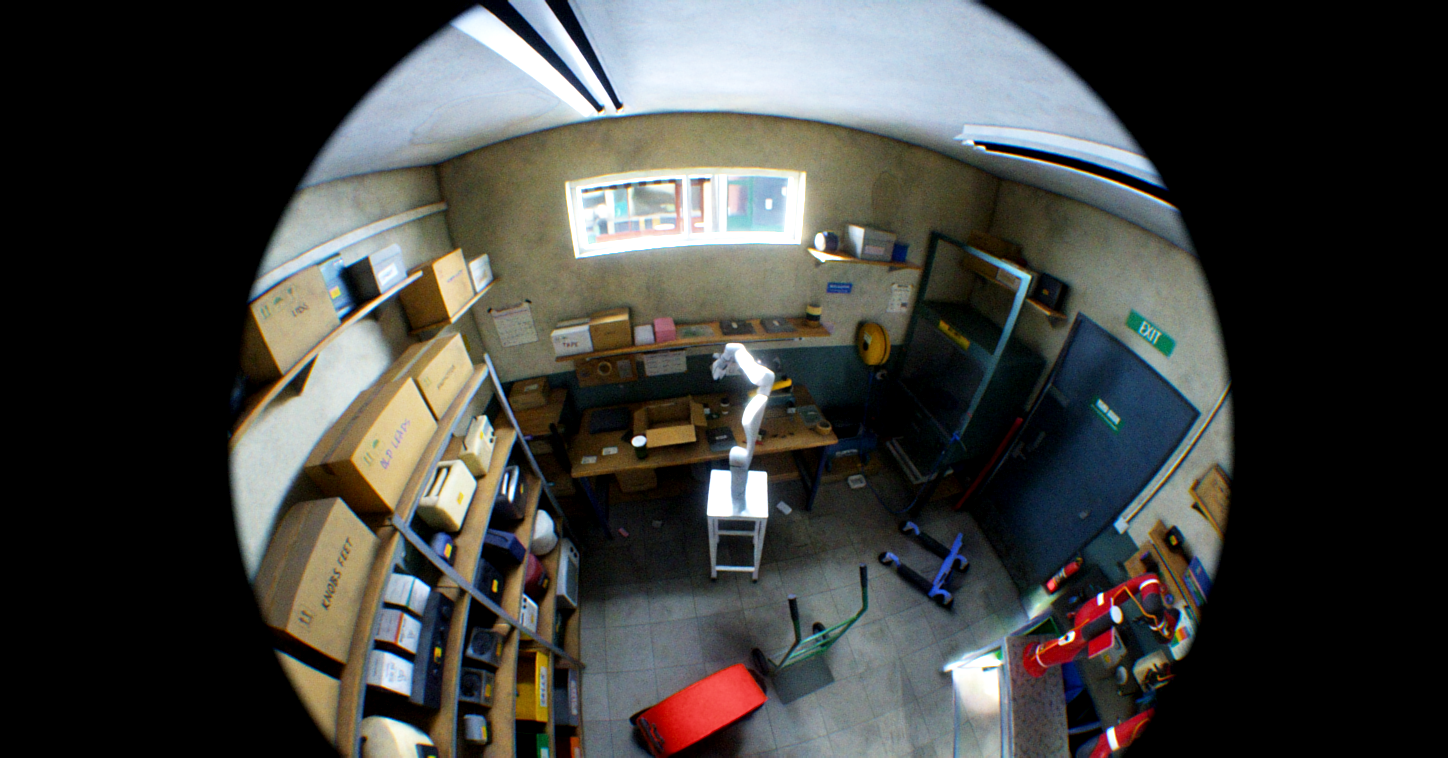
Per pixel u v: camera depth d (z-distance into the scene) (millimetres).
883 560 2458
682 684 1861
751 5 308
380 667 513
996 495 2485
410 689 579
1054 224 1412
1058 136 480
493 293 1768
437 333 1291
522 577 1417
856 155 1608
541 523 1870
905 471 3000
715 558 2349
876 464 3167
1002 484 2411
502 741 847
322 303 497
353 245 711
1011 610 2066
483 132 897
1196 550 682
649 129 1363
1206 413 655
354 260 738
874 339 2261
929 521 2782
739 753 1537
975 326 2115
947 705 1630
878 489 3067
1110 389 1337
